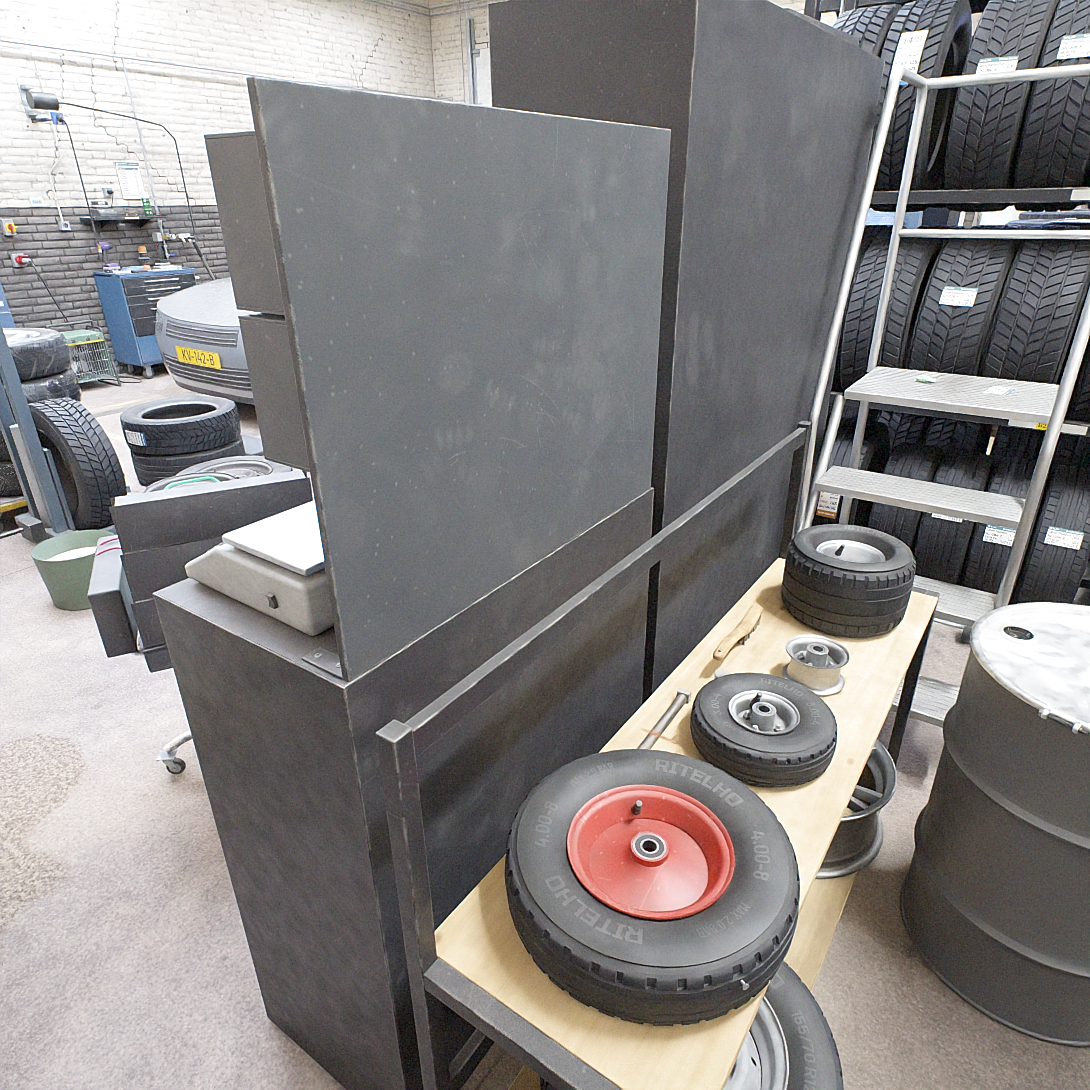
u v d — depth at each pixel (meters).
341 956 1.187
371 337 0.791
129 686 2.570
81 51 6.189
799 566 1.666
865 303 2.633
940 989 1.574
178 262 7.298
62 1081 1.432
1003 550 2.678
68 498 3.593
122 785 2.139
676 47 1.203
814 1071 1.241
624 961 0.866
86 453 3.281
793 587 1.695
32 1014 1.549
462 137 0.829
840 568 1.598
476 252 0.892
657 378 1.435
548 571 1.211
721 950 0.874
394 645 0.942
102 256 6.735
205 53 7.049
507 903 1.052
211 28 7.043
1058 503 2.615
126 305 6.546
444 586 0.997
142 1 6.527
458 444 0.950
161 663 1.883
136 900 1.791
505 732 1.222
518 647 0.975
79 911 1.766
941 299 2.502
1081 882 1.316
